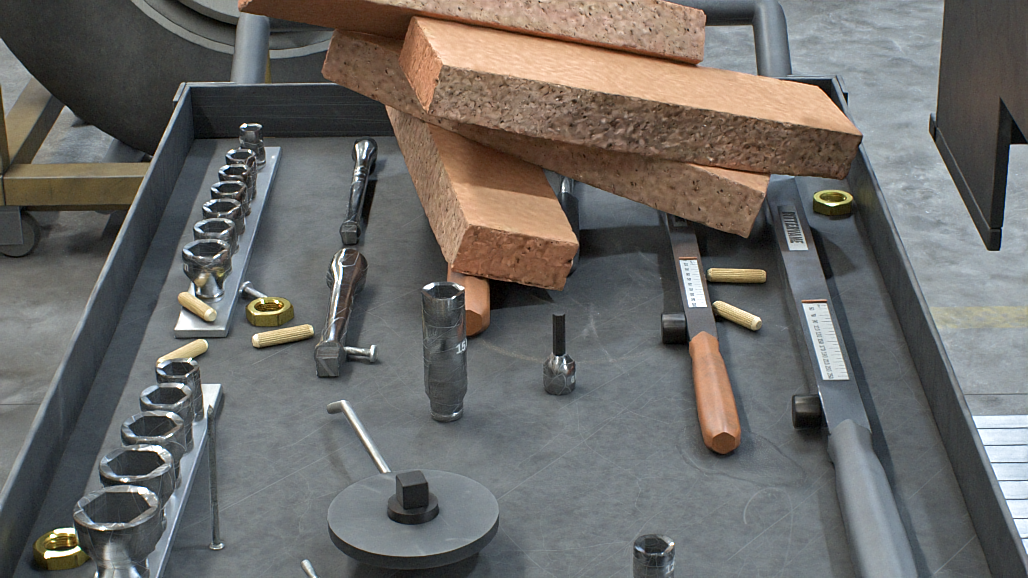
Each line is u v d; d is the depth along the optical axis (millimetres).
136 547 947
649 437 1102
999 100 1132
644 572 947
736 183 1293
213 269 1234
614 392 1149
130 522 944
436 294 1108
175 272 1305
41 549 996
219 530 1007
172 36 3522
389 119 1512
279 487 1061
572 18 1299
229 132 1517
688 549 1001
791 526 1019
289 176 1449
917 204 3586
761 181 1306
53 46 3505
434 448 1095
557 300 1258
